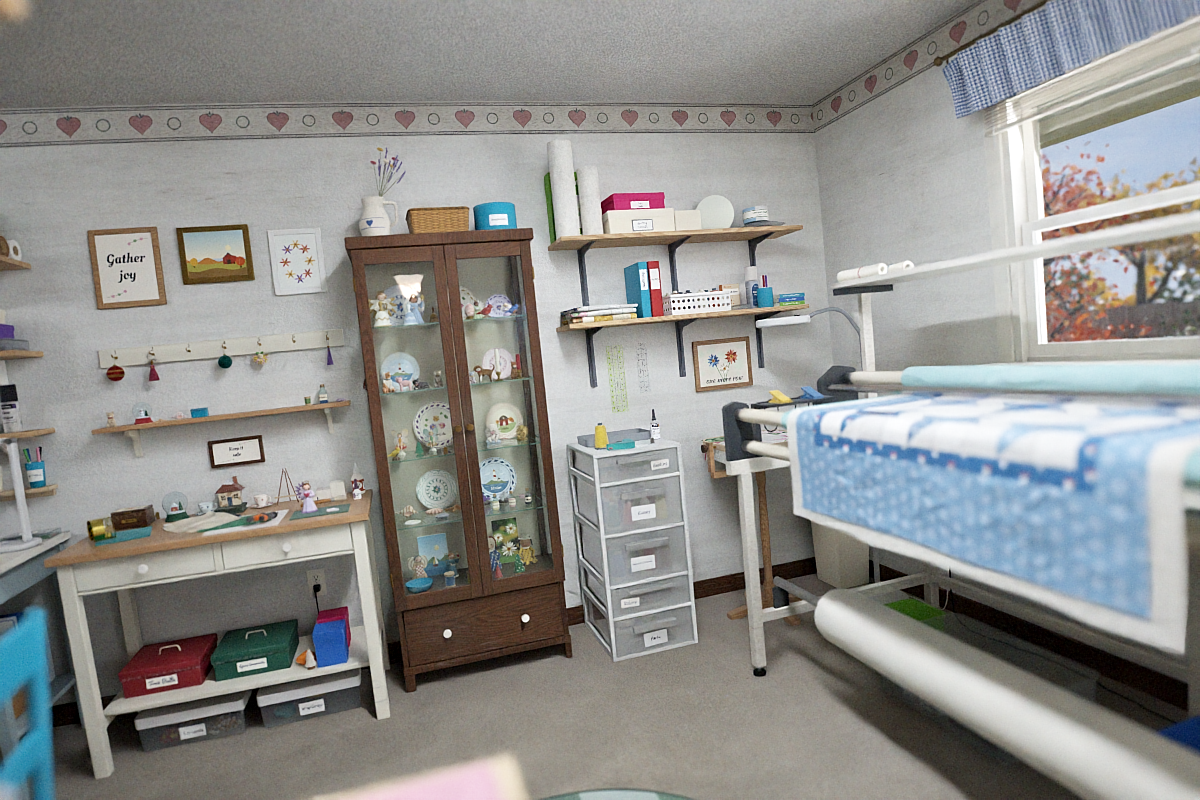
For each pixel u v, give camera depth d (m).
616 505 2.939
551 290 3.080
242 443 2.740
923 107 2.719
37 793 1.110
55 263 2.537
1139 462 1.061
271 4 2.005
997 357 2.529
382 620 2.858
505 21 2.272
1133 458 1.072
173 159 2.633
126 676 2.346
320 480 2.843
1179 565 1.019
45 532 2.526
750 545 2.469
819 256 3.457
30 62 2.156
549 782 2.000
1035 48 2.078
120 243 2.584
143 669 2.361
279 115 2.732
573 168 2.879
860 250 3.196
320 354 2.821
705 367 3.293
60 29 1.987
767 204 3.362
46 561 2.119
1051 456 1.212
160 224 2.632
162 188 2.627
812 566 3.516
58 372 2.557
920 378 2.136
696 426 3.309
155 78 2.388
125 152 2.585
